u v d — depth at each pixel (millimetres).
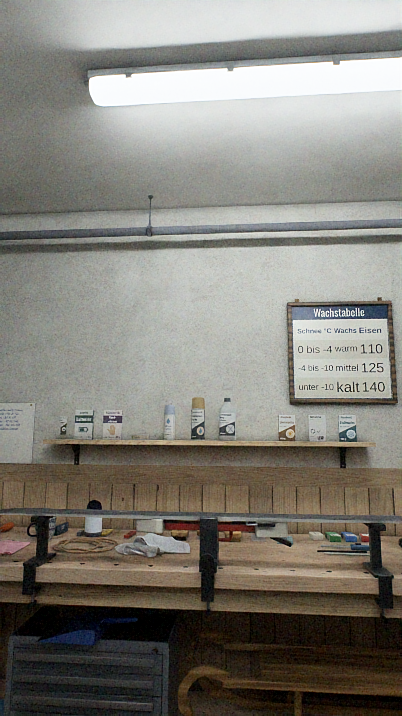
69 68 1497
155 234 2257
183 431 2222
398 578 1445
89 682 1607
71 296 2385
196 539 1968
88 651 1656
